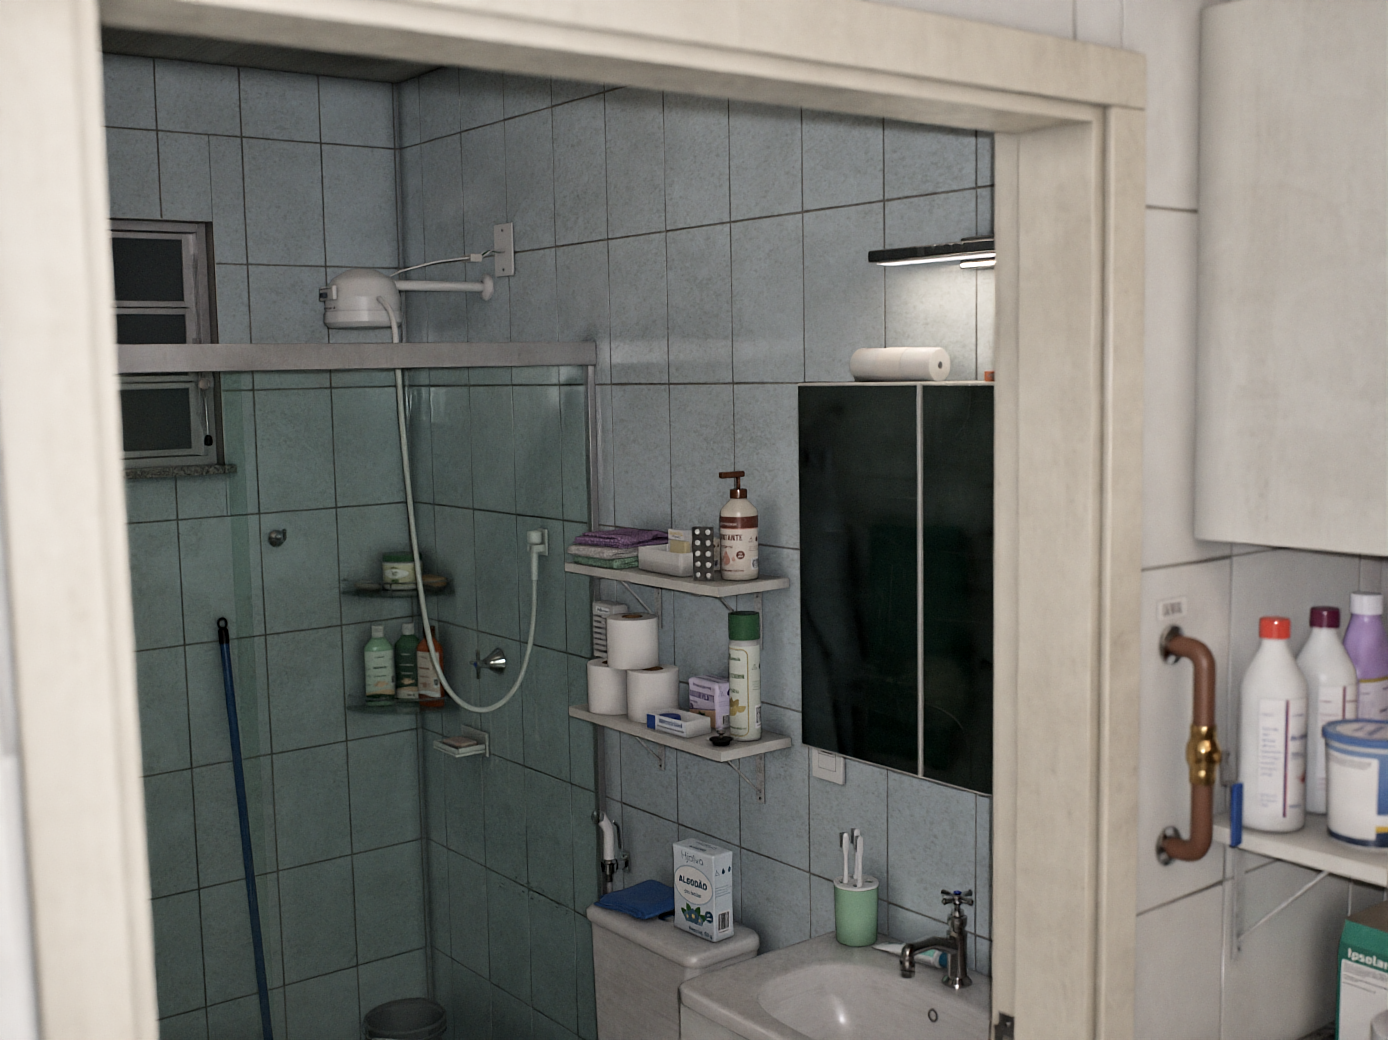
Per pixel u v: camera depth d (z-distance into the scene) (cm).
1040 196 163.9
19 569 94.3
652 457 307.8
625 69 126.0
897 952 253.4
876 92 138.8
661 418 304.3
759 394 279.6
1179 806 176.4
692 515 298.7
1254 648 183.8
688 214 292.0
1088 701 164.3
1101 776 165.7
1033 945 173.2
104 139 339.3
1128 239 160.6
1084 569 163.3
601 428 321.7
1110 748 165.2
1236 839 167.6
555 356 314.7
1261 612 184.2
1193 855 171.5
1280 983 193.5
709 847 287.7
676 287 296.9
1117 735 165.9
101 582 97.5
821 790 274.6
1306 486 162.2
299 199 368.6
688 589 273.5
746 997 238.4
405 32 110.6
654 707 293.0
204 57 346.0
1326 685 177.3
